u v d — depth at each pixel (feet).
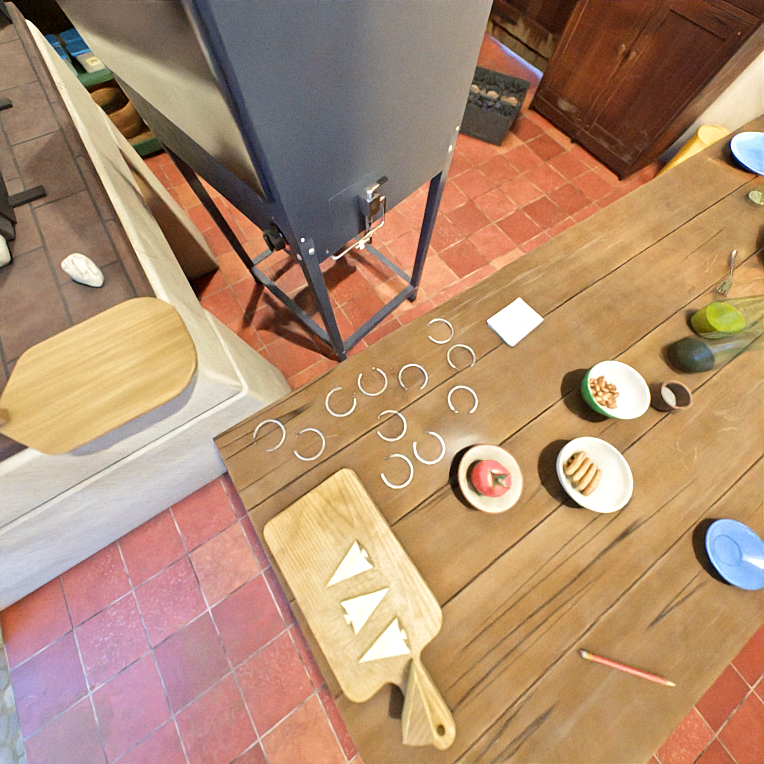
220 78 1.074
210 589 3.404
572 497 1.382
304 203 1.659
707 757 2.998
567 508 1.484
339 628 1.253
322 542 1.362
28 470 1.432
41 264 1.575
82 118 2.256
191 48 1.035
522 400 1.672
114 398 1.305
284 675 3.155
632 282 1.964
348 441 1.577
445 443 1.583
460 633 1.303
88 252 1.607
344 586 1.305
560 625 1.319
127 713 3.029
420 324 1.826
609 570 1.396
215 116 1.296
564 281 1.957
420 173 2.315
